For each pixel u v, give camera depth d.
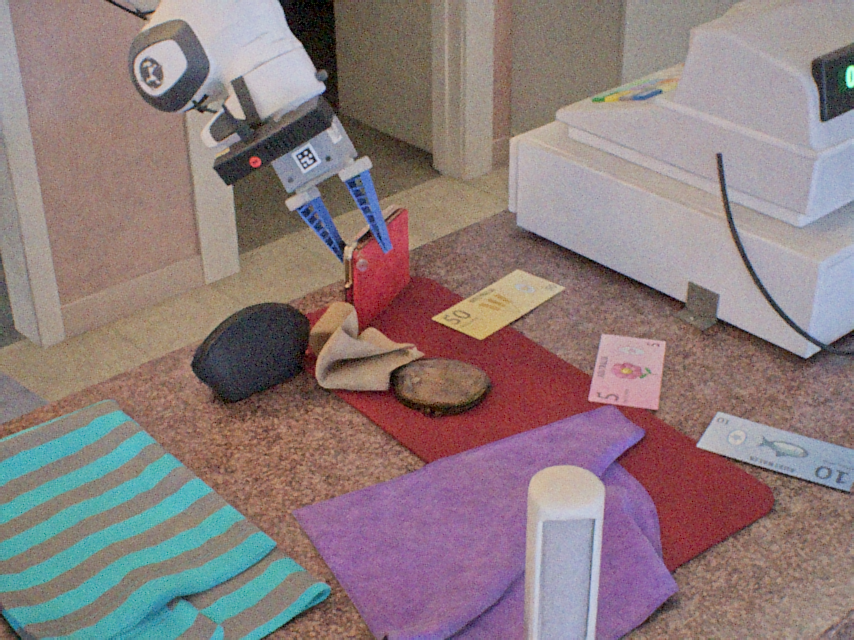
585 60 3.753
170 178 3.313
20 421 1.283
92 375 3.135
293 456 1.231
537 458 1.211
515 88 4.004
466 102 3.894
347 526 1.141
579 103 1.545
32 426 1.275
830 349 1.335
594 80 3.754
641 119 1.447
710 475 1.193
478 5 3.778
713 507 1.155
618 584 1.066
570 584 0.870
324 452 1.235
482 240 1.590
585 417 1.266
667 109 1.415
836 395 1.306
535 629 0.896
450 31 3.824
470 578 1.070
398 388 1.298
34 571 1.087
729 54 1.330
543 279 1.507
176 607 1.048
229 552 1.104
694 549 1.109
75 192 3.146
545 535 0.857
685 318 1.429
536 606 0.886
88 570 1.086
